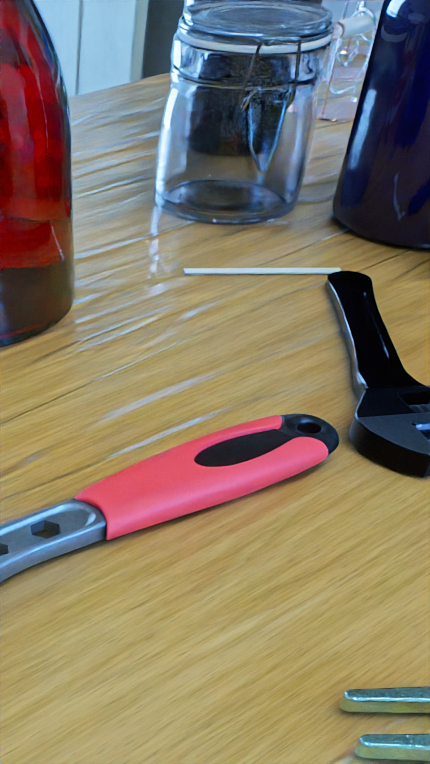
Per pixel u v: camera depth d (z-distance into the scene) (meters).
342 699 0.312
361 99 0.561
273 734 0.311
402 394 0.440
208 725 0.314
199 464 0.394
